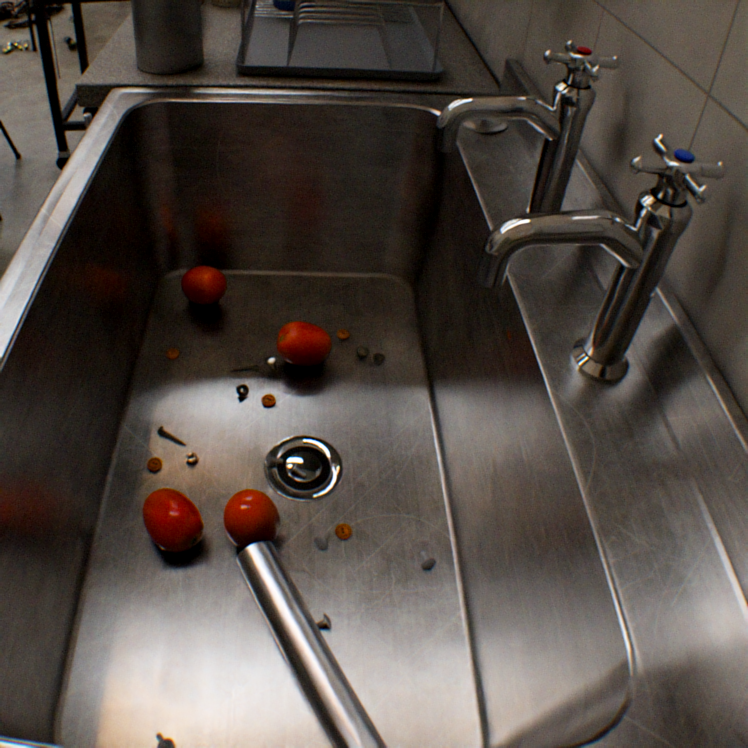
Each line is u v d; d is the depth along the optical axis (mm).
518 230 390
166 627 550
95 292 676
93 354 663
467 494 619
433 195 866
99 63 927
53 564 513
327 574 605
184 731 470
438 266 819
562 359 477
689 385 402
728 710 259
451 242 762
